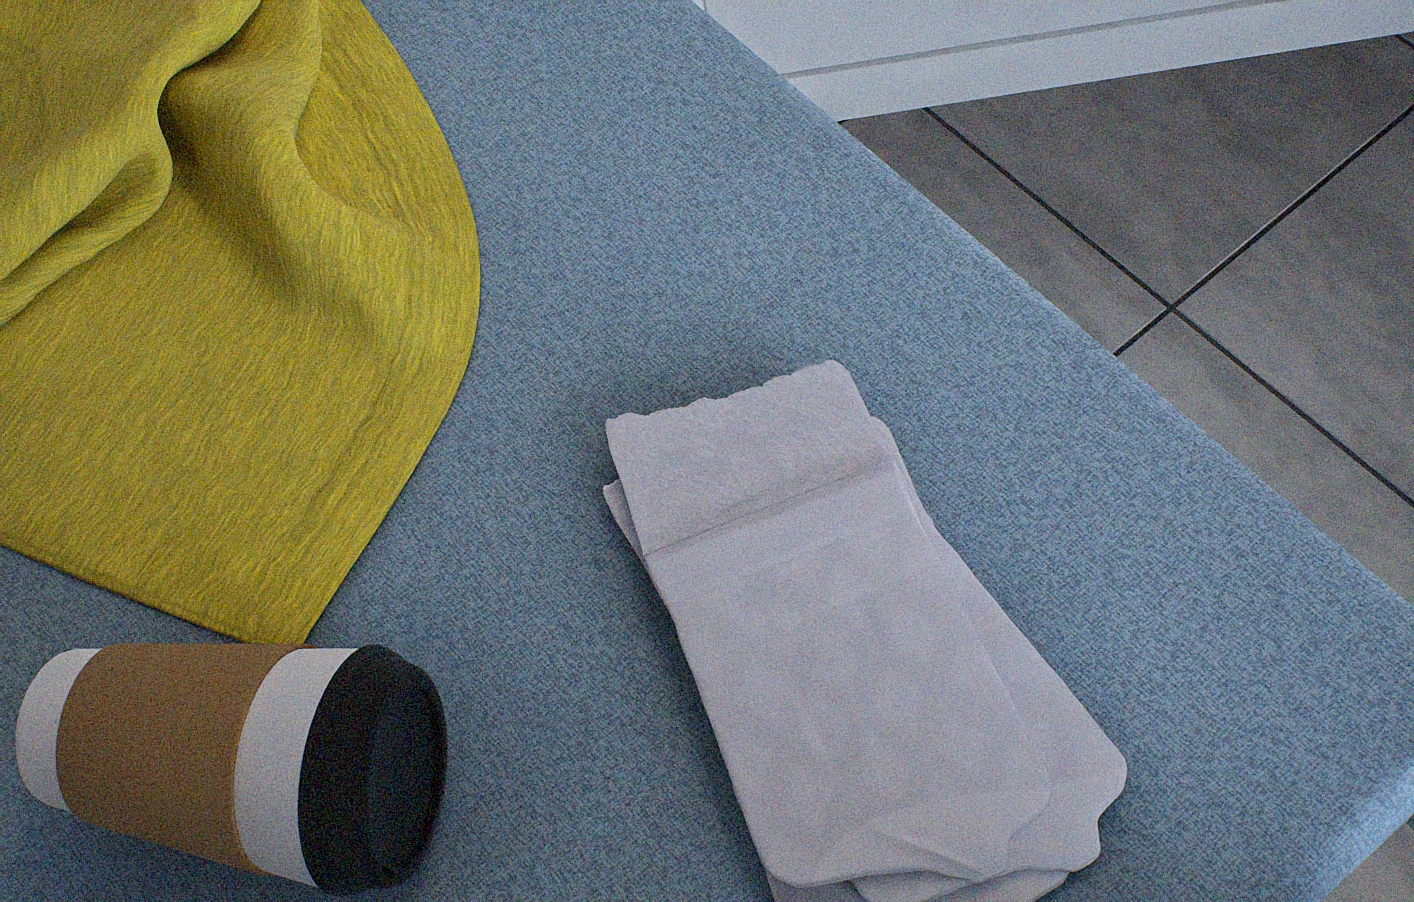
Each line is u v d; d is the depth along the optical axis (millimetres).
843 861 523
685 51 677
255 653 532
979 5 1433
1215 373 1583
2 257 647
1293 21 1467
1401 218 1626
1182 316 1614
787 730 541
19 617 610
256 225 644
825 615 555
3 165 688
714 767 556
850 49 1463
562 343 629
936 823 523
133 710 527
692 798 553
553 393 621
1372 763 531
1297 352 1582
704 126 661
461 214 657
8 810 580
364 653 526
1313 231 1632
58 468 631
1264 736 538
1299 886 521
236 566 605
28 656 603
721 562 566
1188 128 1696
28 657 603
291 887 557
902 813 526
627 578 587
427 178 666
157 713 524
